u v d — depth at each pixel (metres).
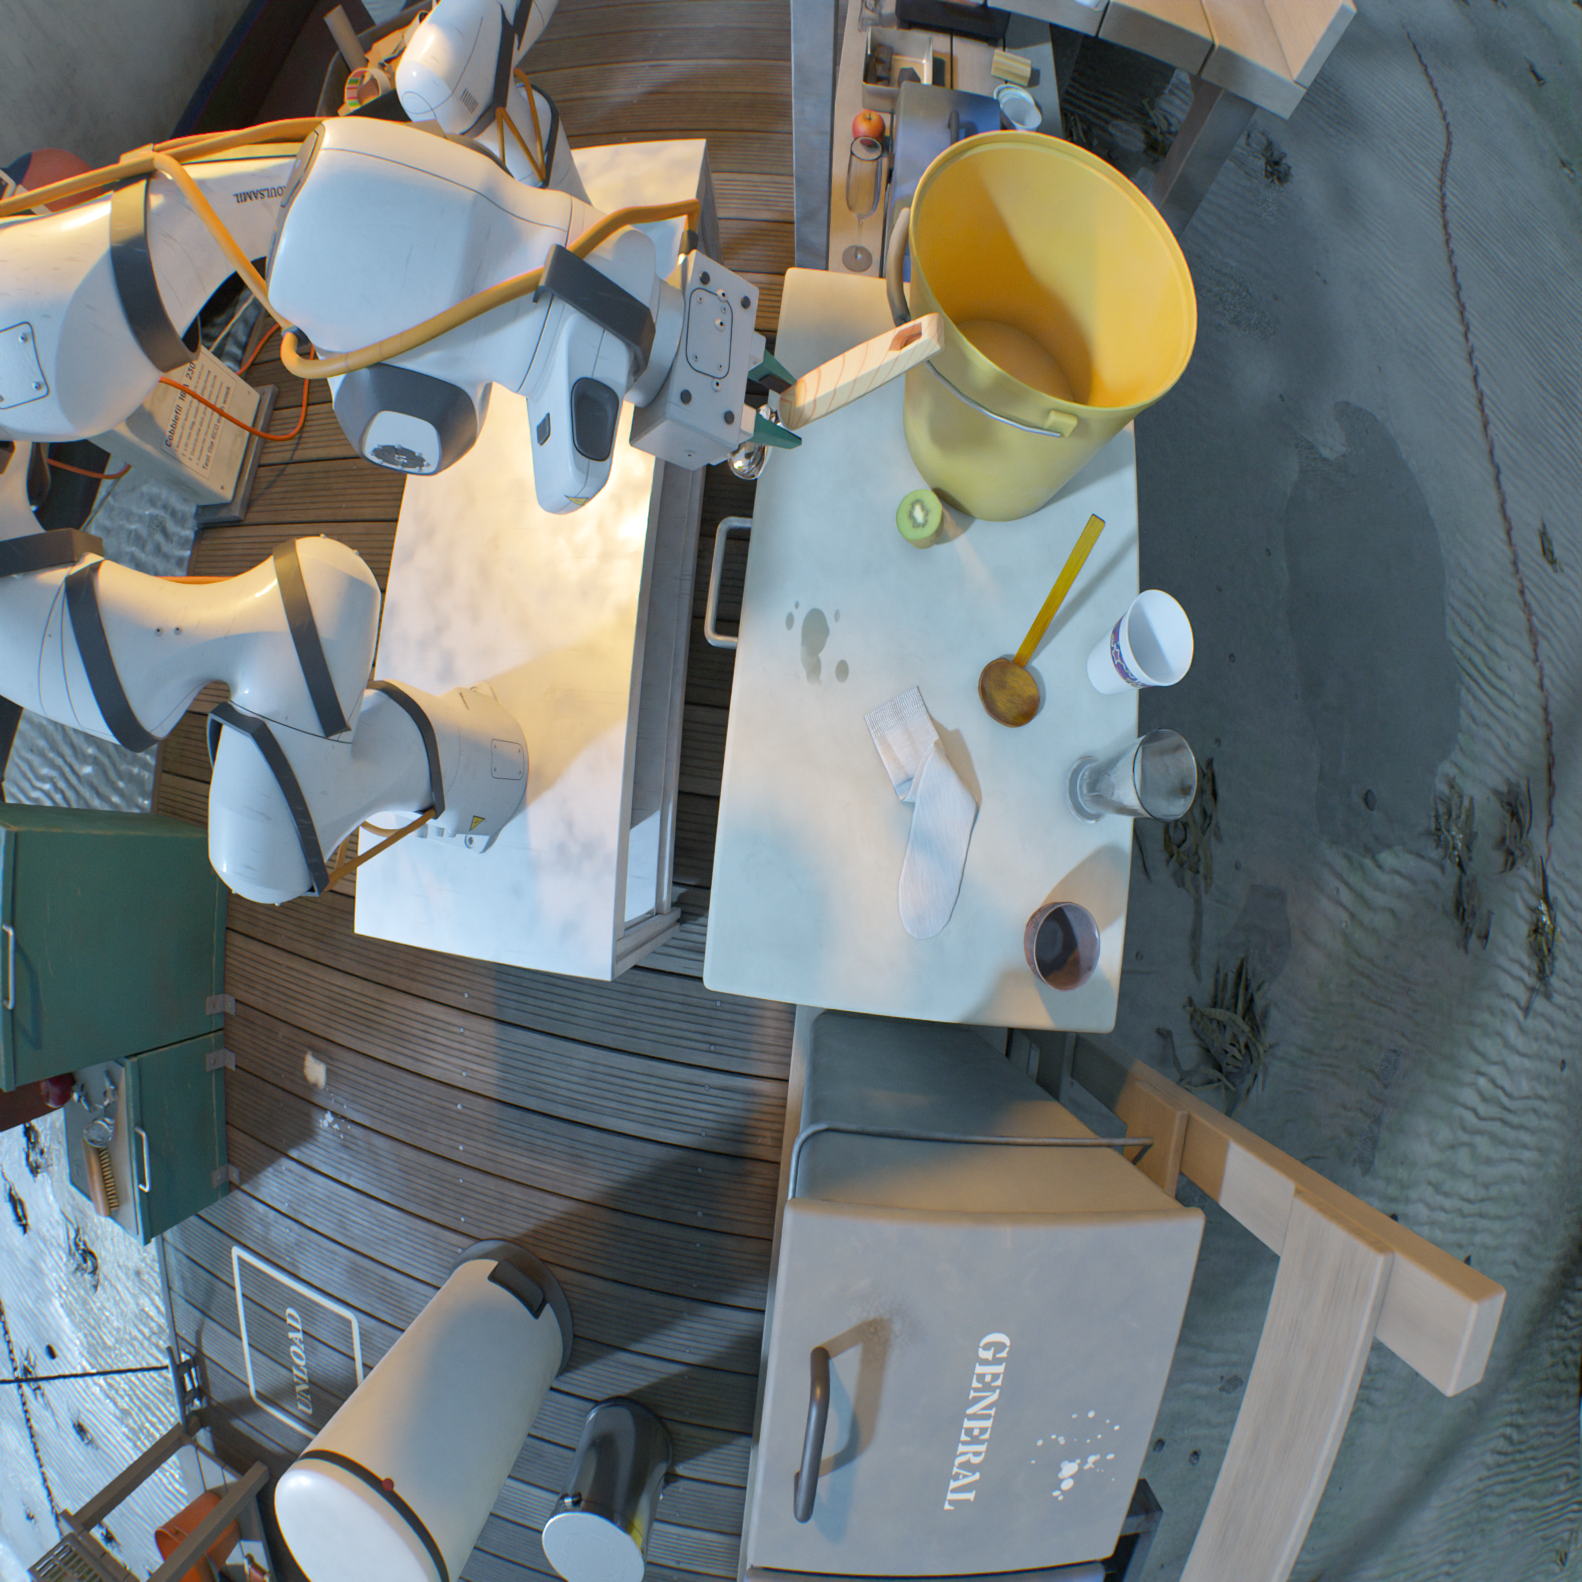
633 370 0.277
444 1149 1.125
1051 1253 0.424
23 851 0.623
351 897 1.176
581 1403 1.081
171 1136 0.944
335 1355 1.080
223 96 1.197
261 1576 0.907
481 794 0.660
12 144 0.522
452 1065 1.139
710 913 0.639
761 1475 0.410
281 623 0.356
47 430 0.177
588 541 0.758
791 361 0.679
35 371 0.153
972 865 0.637
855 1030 1.005
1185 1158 0.539
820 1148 0.549
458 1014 1.147
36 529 0.238
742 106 1.304
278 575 0.356
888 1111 0.658
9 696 0.235
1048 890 0.634
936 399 0.520
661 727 1.033
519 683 0.745
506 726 0.714
